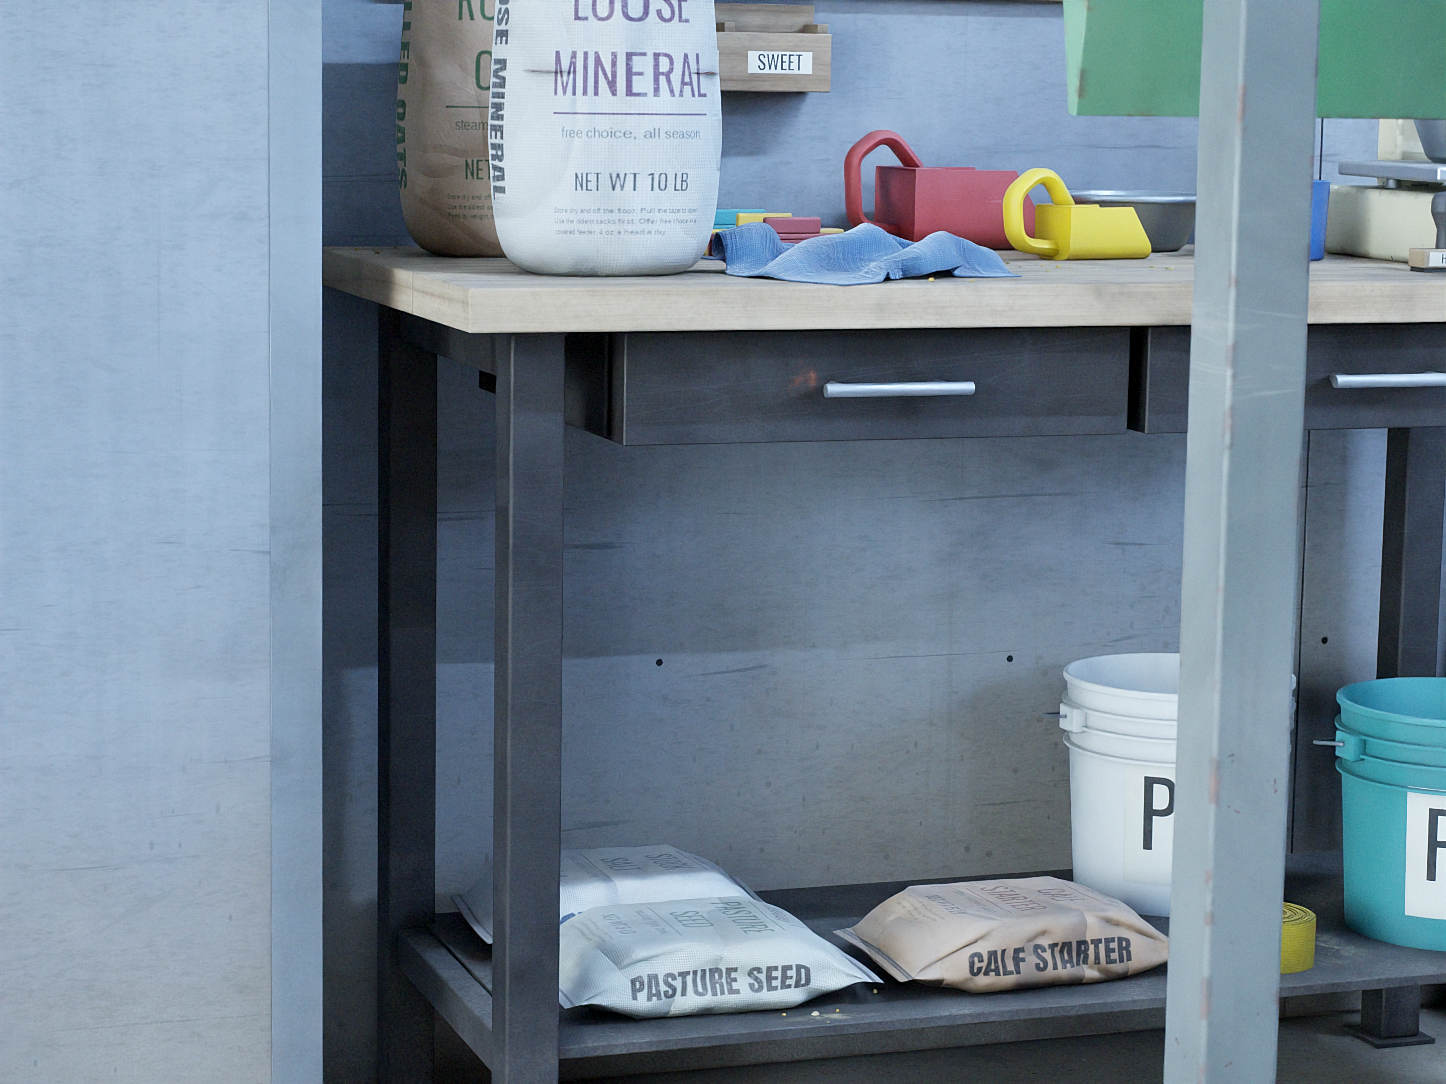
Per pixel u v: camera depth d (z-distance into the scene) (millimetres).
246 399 2915
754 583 3527
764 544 3525
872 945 3191
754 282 2875
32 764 2899
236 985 2988
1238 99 1464
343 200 3324
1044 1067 3627
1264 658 1506
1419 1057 3687
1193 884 1528
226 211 2886
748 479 3508
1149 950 3173
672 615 3502
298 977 3004
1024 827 3674
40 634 2885
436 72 3109
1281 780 1518
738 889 3301
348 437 3360
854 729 3589
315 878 2996
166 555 2912
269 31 2874
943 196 3382
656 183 2894
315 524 2950
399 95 3159
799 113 3469
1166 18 1551
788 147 3470
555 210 2876
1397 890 3312
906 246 3063
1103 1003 3105
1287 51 1466
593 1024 3002
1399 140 3464
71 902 2928
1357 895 3360
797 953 3049
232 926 2979
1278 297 1482
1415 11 1592
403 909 3329
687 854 3373
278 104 2886
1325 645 3766
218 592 2931
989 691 3636
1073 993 3128
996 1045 3705
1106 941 3156
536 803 2882
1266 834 1520
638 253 2904
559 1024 3000
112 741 2919
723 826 3555
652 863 3329
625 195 2884
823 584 3553
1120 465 3649
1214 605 1499
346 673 3394
